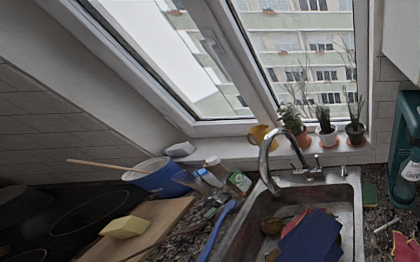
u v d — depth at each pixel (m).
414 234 0.505
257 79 0.577
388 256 0.457
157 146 0.623
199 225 0.520
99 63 0.492
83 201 0.596
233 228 0.519
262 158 0.353
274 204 0.706
